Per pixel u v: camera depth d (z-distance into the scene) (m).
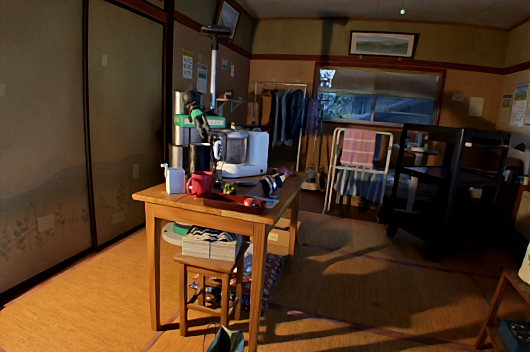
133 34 2.086
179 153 2.350
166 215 1.189
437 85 3.720
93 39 1.757
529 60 2.760
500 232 2.528
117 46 1.961
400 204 3.742
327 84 4.175
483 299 1.727
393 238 2.652
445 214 2.077
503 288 1.210
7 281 1.450
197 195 1.185
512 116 3.128
